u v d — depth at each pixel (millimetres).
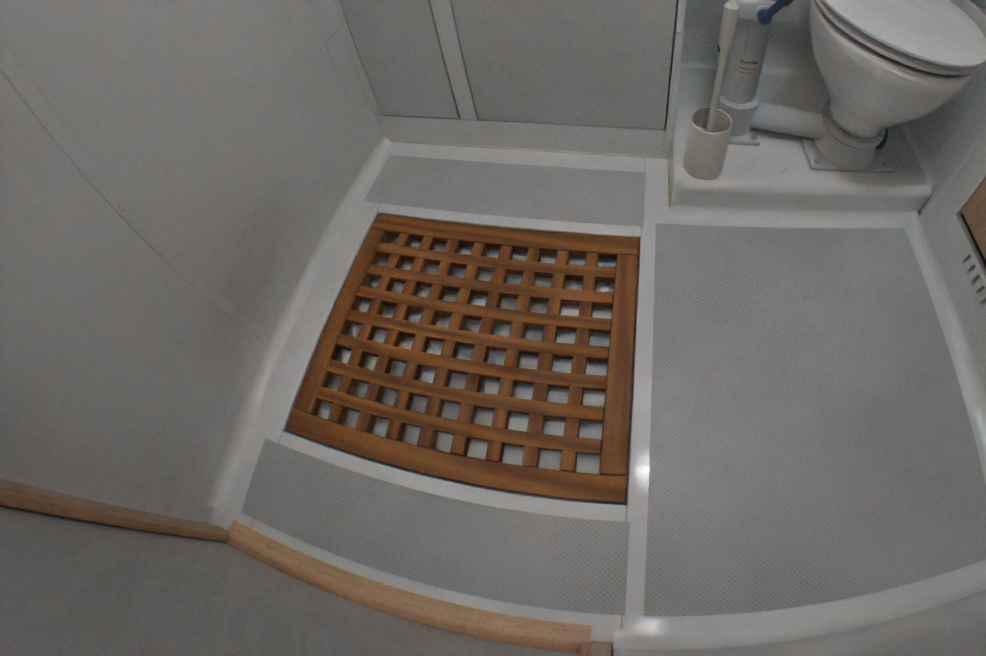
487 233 865
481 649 302
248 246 580
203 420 416
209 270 488
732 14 665
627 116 968
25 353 178
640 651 336
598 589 416
